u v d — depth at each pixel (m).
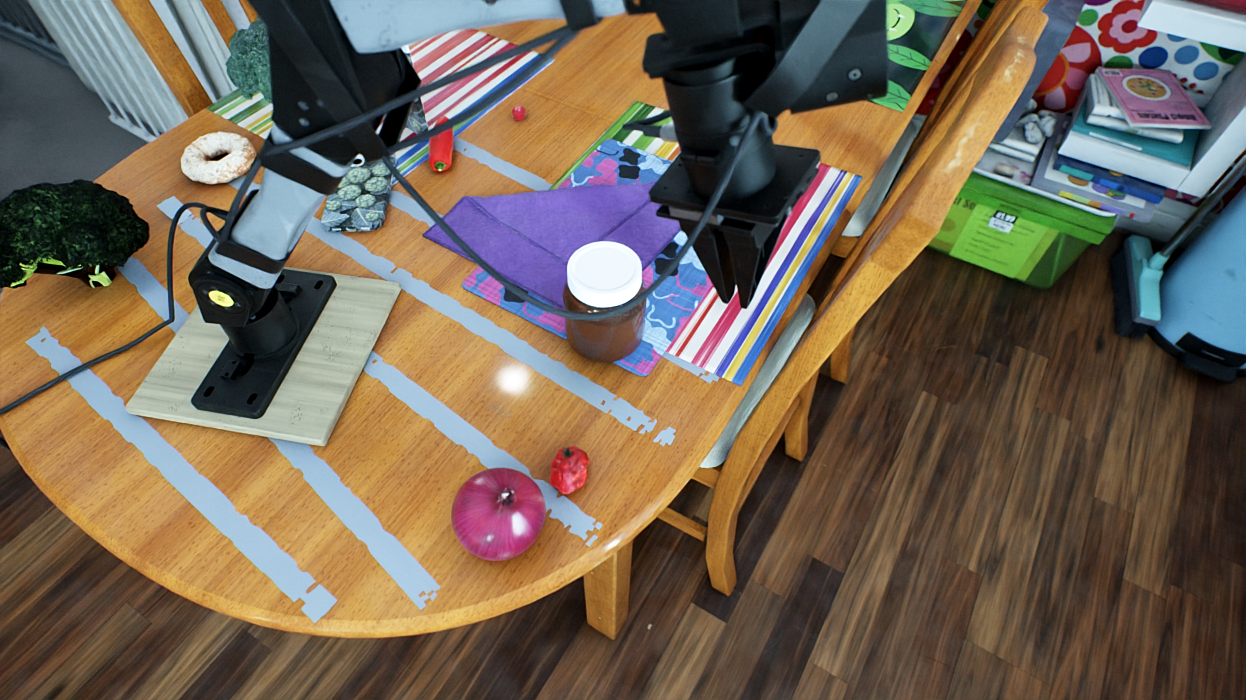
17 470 1.505
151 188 0.926
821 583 1.347
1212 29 1.330
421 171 0.943
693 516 1.431
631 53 1.116
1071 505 1.439
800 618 1.308
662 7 0.375
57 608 1.329
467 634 1.295
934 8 1.192
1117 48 1.665
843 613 1.313
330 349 0.748
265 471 0.675
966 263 1.853
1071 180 1.615
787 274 0.824
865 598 1.329
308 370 0.731
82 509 0.652
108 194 0.779
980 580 1.348
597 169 0.939
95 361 0.749
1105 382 1.622
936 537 1.400
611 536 0.633
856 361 1.663
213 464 0.679
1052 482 1.471
